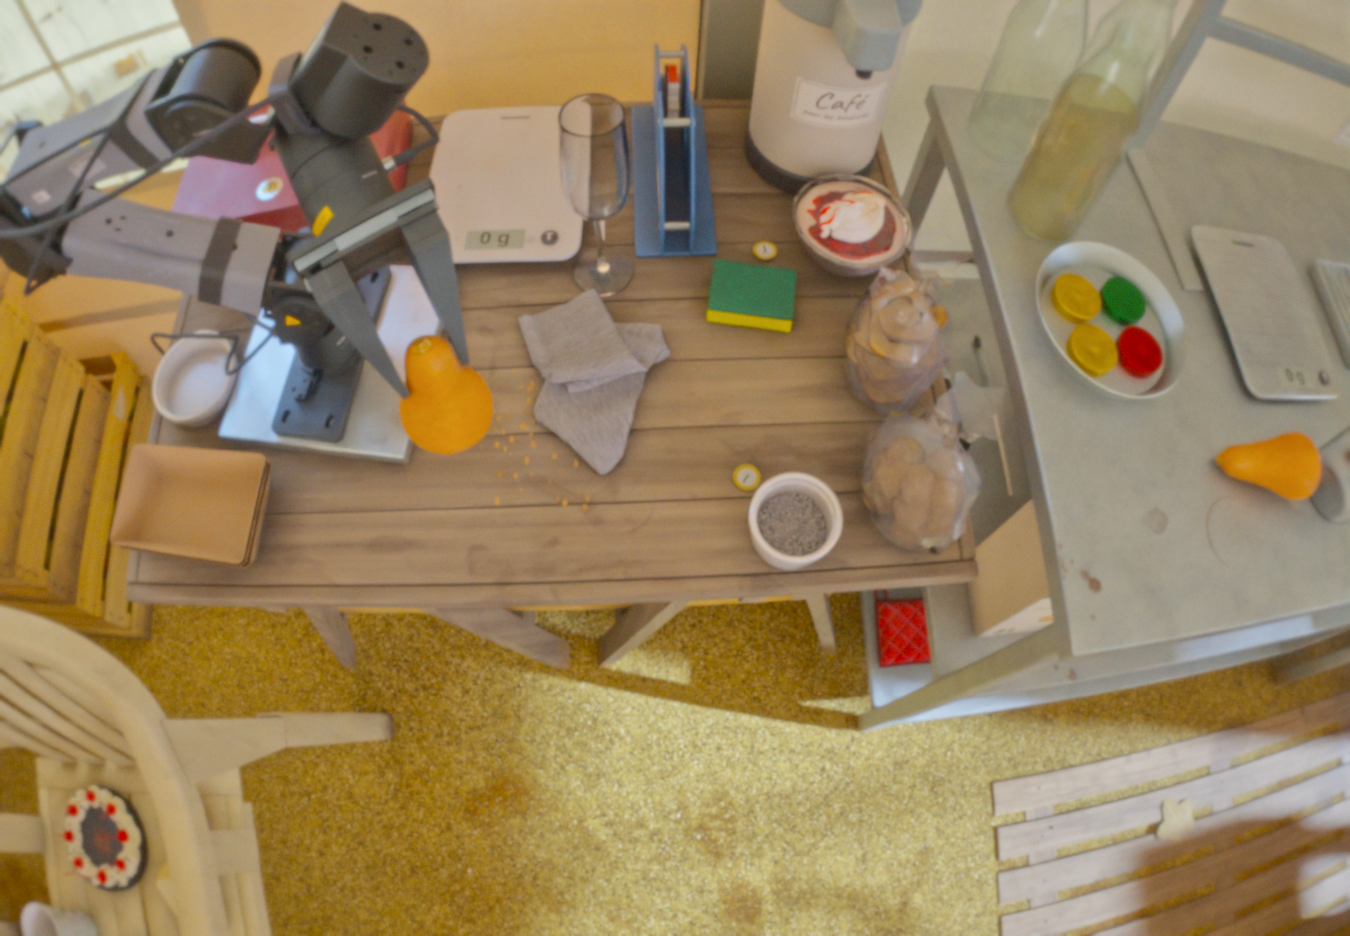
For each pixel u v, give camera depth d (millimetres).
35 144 432
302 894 1219
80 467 1167
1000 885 1270
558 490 717
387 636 1410
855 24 575
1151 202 799
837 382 766
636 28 890
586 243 816
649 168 850
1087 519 659
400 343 748
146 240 540
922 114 1043
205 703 1338
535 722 1367
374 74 407
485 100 984
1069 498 665
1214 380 720
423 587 680
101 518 1231
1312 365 717
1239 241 775
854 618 1454
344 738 1129
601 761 1347
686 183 807
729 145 874
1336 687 1400
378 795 1302
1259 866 1261
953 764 1357
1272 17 774
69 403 1131
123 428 1319
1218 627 623
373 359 496
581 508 712
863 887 1273
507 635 1164
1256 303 742
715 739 1368
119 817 846
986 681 822
